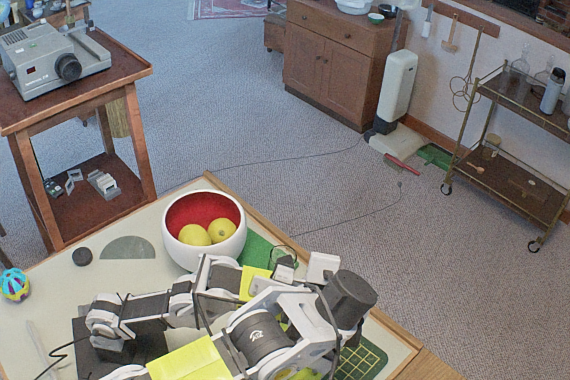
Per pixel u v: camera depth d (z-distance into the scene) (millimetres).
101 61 1166
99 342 785
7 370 823
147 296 773
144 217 1227
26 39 1112
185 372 431
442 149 3080
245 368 437
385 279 2218
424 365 920
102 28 4512
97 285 1040
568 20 4204
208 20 4672
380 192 2714
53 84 1089
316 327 466
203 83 3609
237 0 5188
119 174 1604
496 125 2720
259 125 3185
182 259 992
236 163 2856
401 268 2274
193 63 3877
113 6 5057
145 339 890
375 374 902
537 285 2182
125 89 1244
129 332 756
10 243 2223
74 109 1160
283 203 2604
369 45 2733
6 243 2219
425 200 2676
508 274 2245
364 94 2942
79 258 1072
